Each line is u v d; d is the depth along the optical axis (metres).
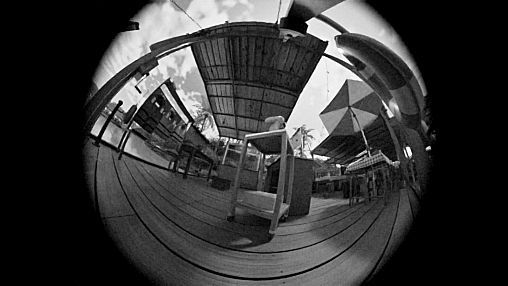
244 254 0.183
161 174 0.827
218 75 2.039
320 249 0.147
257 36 0.891
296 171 1.062
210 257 0.109
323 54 0.753
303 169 1.081
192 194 0.836
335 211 0.652
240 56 1.457
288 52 1.187
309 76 1.517
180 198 0.548
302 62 1.311
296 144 1.733
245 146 0.824
